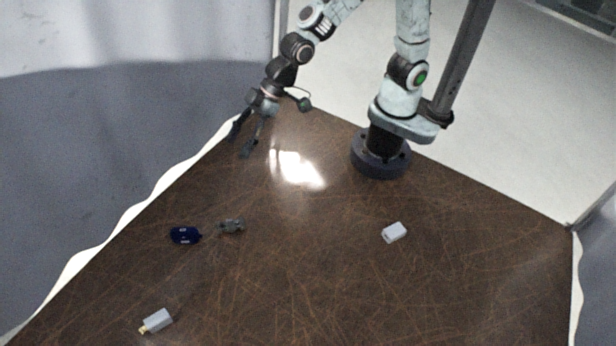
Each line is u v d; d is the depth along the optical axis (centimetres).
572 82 312.3
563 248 77.3
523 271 72.2
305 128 100.2
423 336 61.1
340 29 315.1
